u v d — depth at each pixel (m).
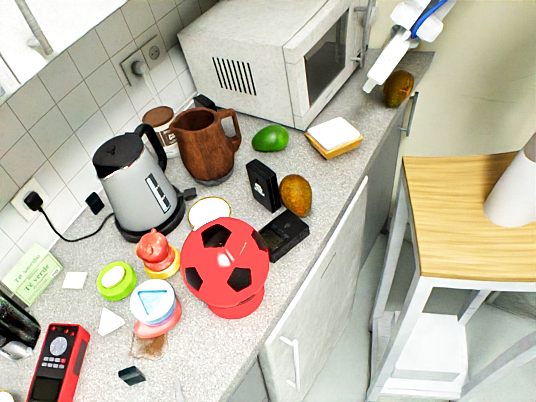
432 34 0.574
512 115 0.982
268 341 0.854
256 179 0.847
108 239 1.032
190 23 1.017
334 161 0.904
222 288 0.698
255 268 0.690
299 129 0.965
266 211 0.908
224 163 0.923
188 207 0.989
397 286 1.623
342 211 0.858
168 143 1.036
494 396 1.289
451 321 1.245
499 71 0.930
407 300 0.828
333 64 0.900
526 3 0.841
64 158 0.981
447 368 1.190
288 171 0.936
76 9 0.493
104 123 1.012
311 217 0.862
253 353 0.799
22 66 0.489
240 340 0.804
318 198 0.876
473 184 0.718
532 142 0.553
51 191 1.004
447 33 0.928
